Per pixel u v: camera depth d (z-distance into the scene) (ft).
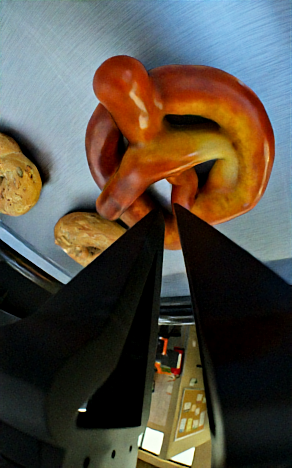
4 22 0.199
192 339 9.388
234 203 0.359
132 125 0.267
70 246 0.624
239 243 0.584
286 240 0.524
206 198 0.384
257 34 0.187
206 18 0.189
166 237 0.516
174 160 0.299
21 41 0.237
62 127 0.394
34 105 0.354
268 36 0.184
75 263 0.945
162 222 0.261
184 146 0.296
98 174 0.395
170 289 1.052
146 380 0.167
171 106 0.256
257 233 0.532
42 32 0.226
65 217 0.589
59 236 0.592
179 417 6.897
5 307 2.000
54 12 0.197
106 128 0.312
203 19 0.191
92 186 0.526
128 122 0.261
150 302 0.201
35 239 0.845
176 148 0.297
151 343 0.189
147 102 0.239
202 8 0.177
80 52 0.260
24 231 0.811
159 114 0.271
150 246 0.203
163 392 12.866
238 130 0.258
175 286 1.010
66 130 0.399
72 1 0.183
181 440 6.641
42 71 0.291
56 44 0.247
